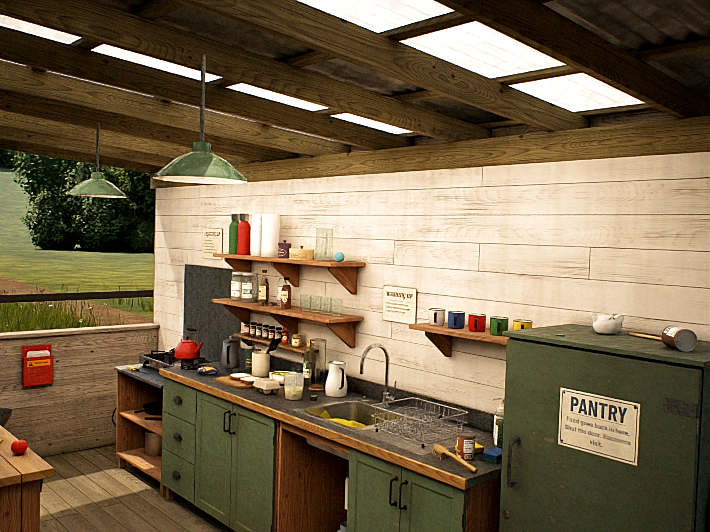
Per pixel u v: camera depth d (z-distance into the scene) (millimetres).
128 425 5326
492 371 3371
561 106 3299
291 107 3578
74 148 5140
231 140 4692
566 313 3067
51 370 5403
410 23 2370
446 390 3591
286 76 2837
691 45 2271
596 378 2419
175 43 2502
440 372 3621
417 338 3744
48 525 4221
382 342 3948
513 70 2788
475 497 2758
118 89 3708
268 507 3722
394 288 3863
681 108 2660
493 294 3364
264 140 4174
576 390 2477
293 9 2131
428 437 3248
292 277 4488
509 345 2692
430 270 3671
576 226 3029
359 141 3906
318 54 2690
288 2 2117
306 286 4475
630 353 2316
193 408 4334
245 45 2742
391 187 3887
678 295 2701
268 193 4792
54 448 5517
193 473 4338
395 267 3867
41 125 4423
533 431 2612
